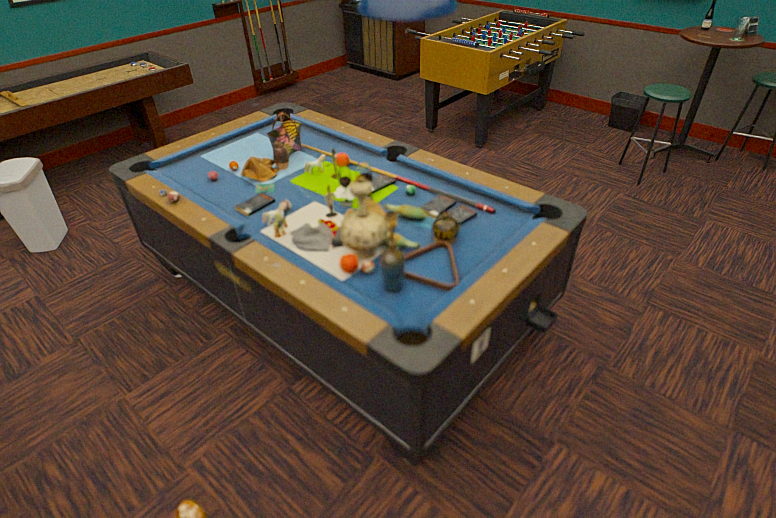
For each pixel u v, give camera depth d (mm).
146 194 2611
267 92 6082
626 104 4839
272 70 5999
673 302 3039
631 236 3585
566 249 2416
